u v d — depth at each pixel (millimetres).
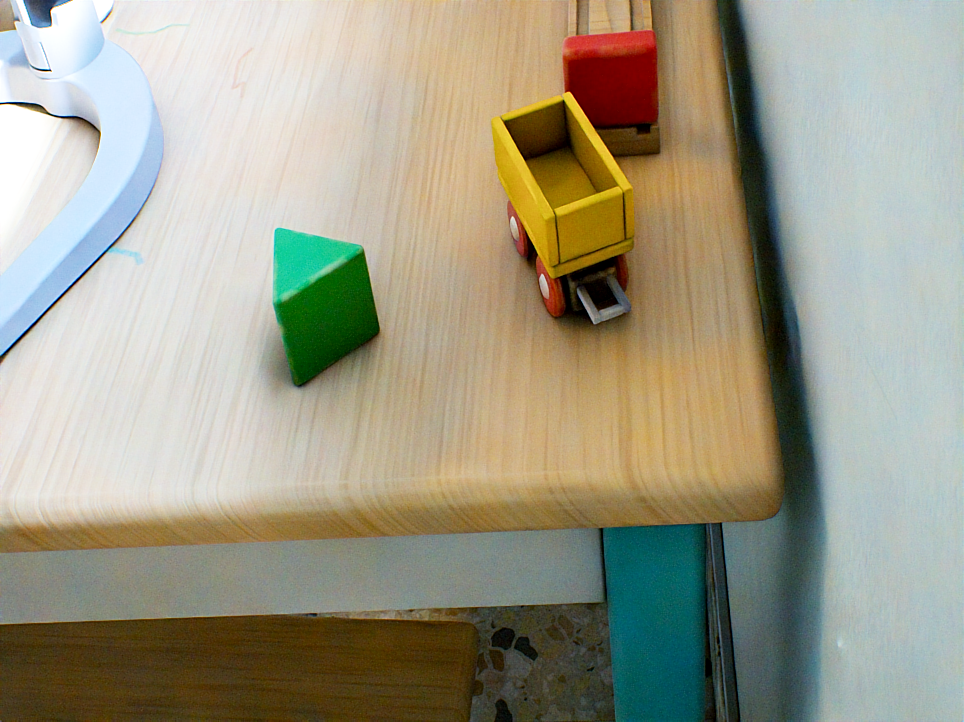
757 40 555
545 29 602
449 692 623
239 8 650
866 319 324
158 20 651
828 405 393
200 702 636
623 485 409
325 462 428
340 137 559
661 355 444
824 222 386
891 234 288
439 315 472
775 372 538
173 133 577
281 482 424
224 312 487
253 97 590
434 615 1007
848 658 375
